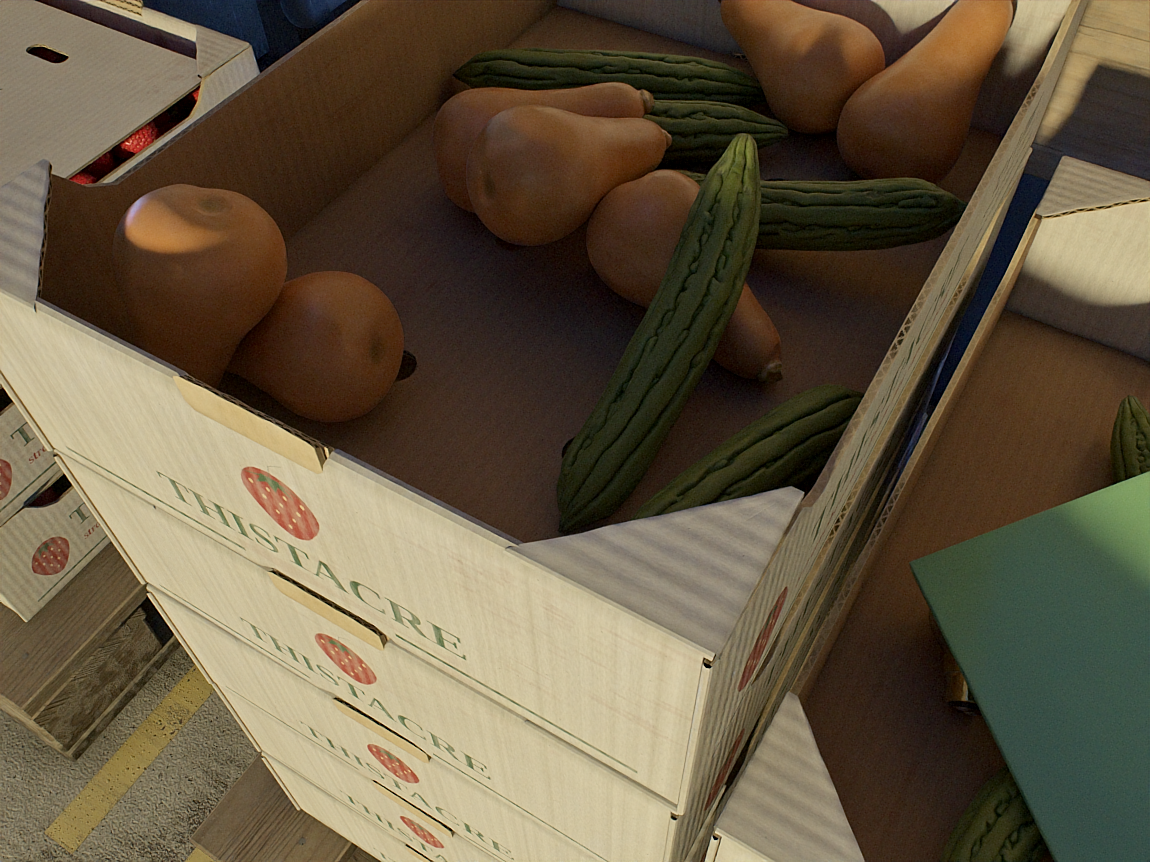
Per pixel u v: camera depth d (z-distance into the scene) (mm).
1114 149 750
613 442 431
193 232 393
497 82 618
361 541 348
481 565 309
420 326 519
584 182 476
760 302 526
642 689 310
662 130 545
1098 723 450
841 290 531
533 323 519
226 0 1754
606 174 493
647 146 522
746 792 374
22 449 898
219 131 490
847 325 515
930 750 505
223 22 1767
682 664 284
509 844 551
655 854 420
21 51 953
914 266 541
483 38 653
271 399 491
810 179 587
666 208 475
